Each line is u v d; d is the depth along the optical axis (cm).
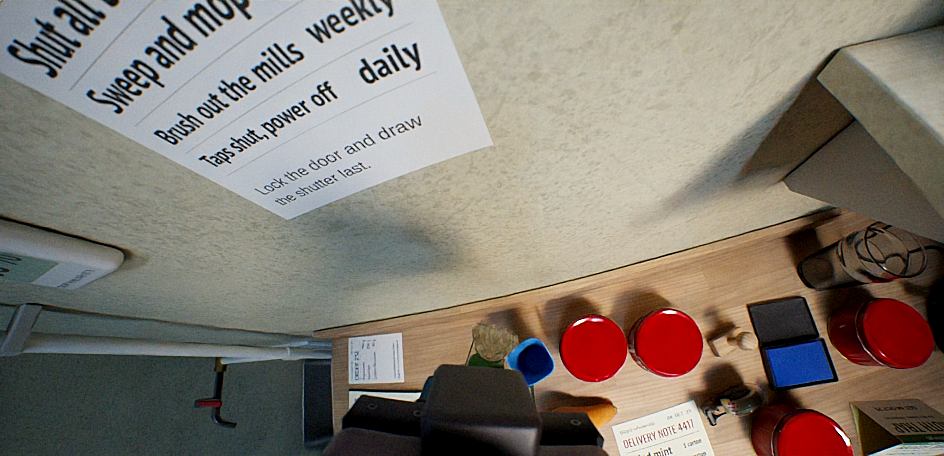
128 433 53.5
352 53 8.6
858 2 8.0
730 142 16.7
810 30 9.2
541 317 51.5
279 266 24.2
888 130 8.8
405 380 54.0
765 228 39.4
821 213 37.0
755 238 39.4
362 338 60.0
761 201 28.4
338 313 45.1
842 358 33.4
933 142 7.4
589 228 27.4
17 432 37.2
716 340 39.3
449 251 27.2
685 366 35.9
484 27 8.8
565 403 44.7
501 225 23.8
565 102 12.5
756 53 10.3
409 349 56.2
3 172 8.7
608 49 10.0
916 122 7.8
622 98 12.5
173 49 6.9
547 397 45.9
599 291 50.1
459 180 17.1
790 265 40.8
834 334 34.2
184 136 9.8
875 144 14.2
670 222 29.7
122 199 12.1
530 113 12.9
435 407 6.6
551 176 18.2
